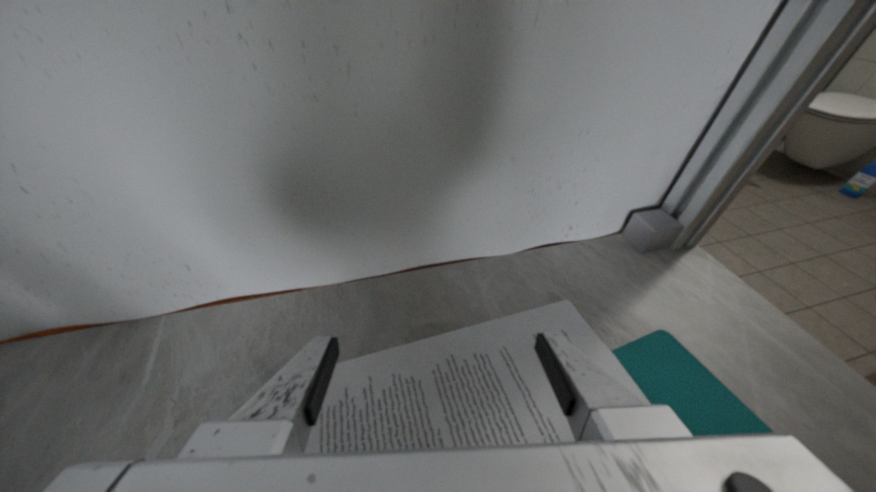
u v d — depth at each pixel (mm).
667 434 68
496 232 327
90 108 180
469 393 238
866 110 1550
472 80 218
